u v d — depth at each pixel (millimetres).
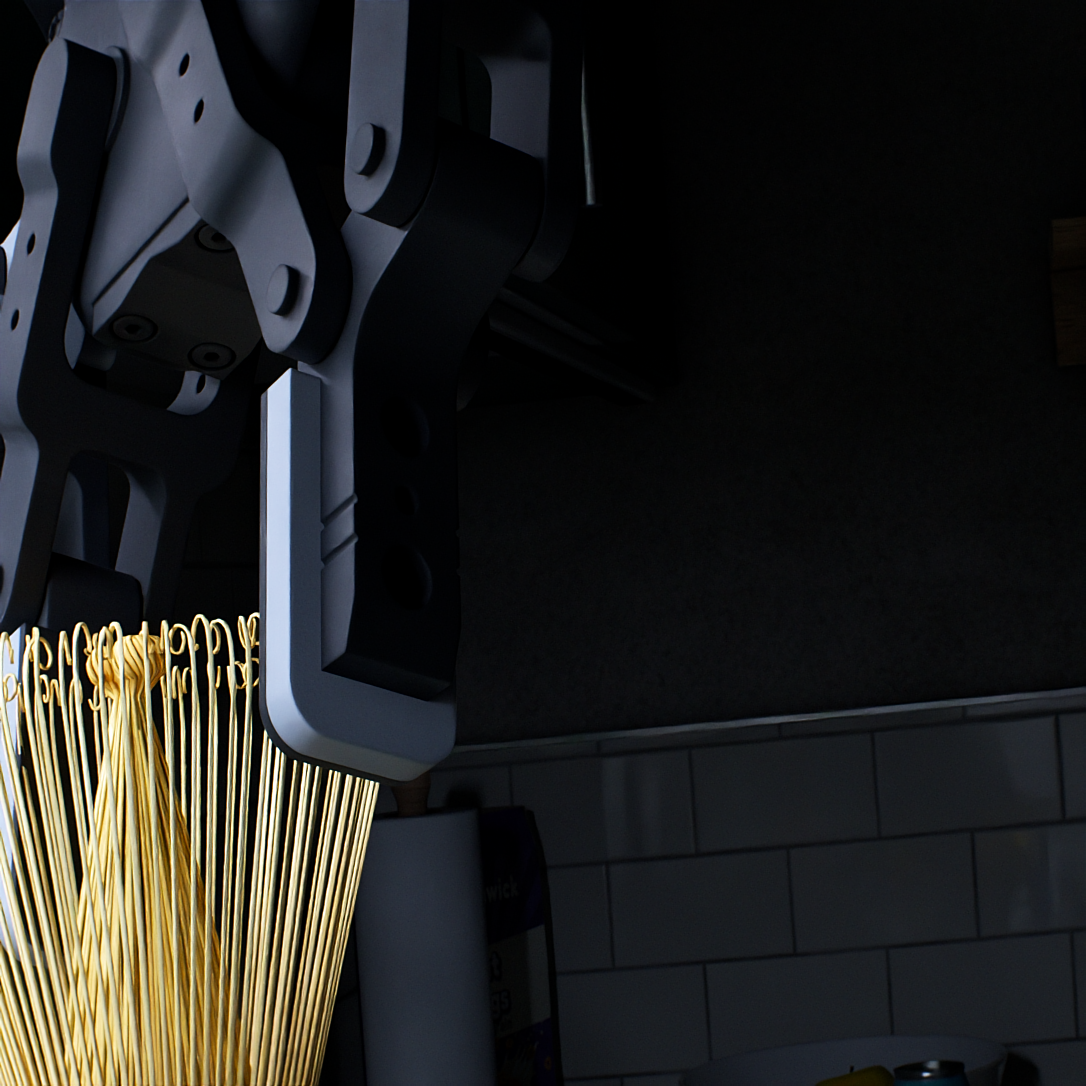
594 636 2308
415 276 314
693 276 2297
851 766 2265
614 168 1838
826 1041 2215
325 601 309
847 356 2276
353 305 317
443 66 1422
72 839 360
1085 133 2146
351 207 311
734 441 2290
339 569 307
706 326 2295
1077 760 2236
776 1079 2198
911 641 2266
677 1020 2287
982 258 2259
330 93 349
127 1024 322
